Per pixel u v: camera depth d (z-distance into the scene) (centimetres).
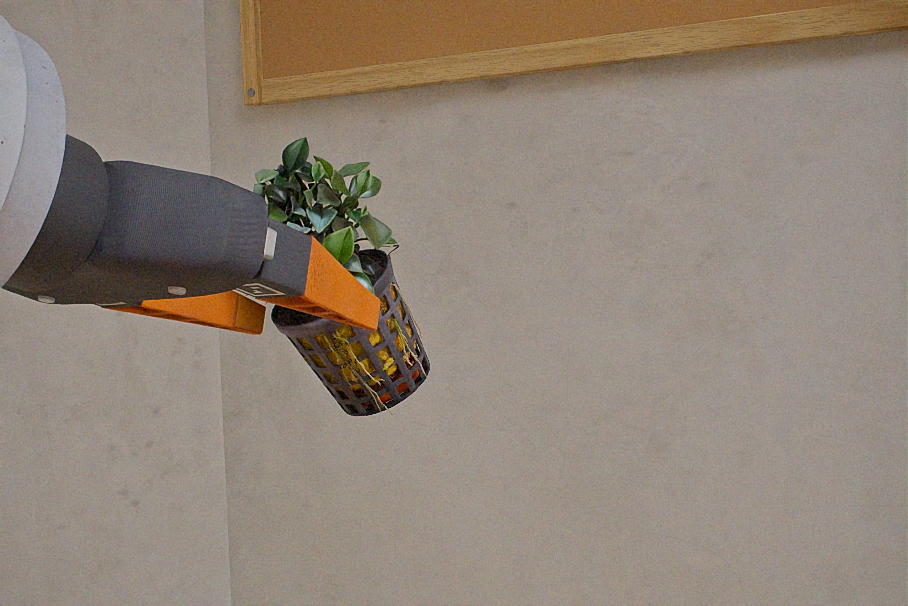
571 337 104.7
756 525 98.1
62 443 106.1
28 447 103.2
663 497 101.6
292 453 118.7
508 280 107.2
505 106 106.6
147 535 113.9
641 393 102.0
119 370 111.5
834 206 94.2
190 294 44.4
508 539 108.3
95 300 46.8
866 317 93.5
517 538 107.9
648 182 101.0
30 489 103.3
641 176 101.2
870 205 93.0
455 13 107.3
